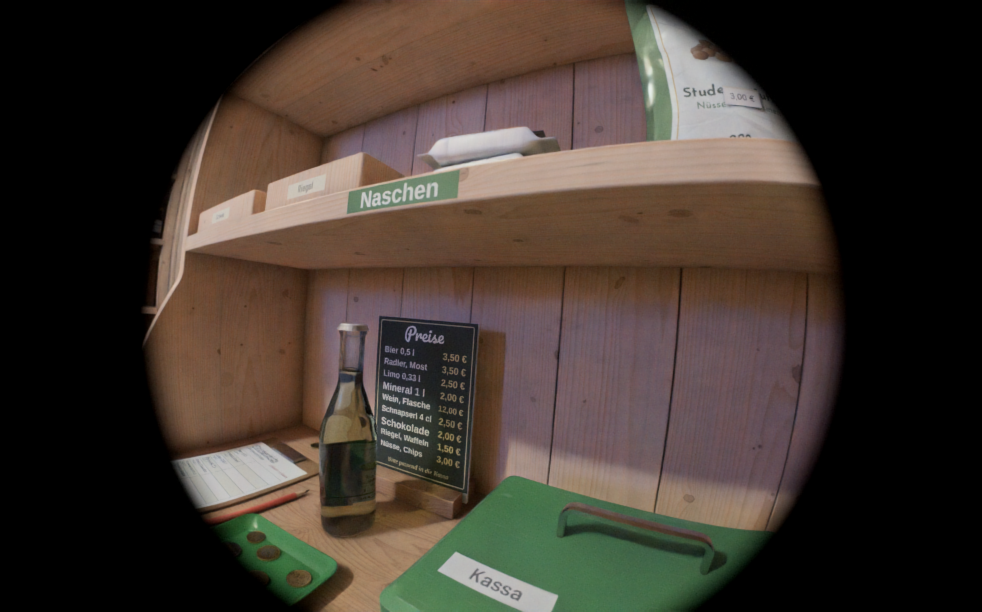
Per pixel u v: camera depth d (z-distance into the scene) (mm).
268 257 431
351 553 272
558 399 364
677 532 175
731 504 281
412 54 358
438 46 345
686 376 306
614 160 138
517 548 195
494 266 398
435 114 451
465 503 366
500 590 159
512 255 317
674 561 180
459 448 369
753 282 280
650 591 155
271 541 259
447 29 317
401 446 401
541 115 378
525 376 383
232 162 428
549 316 371
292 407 564
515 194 160
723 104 155
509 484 280
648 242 227
